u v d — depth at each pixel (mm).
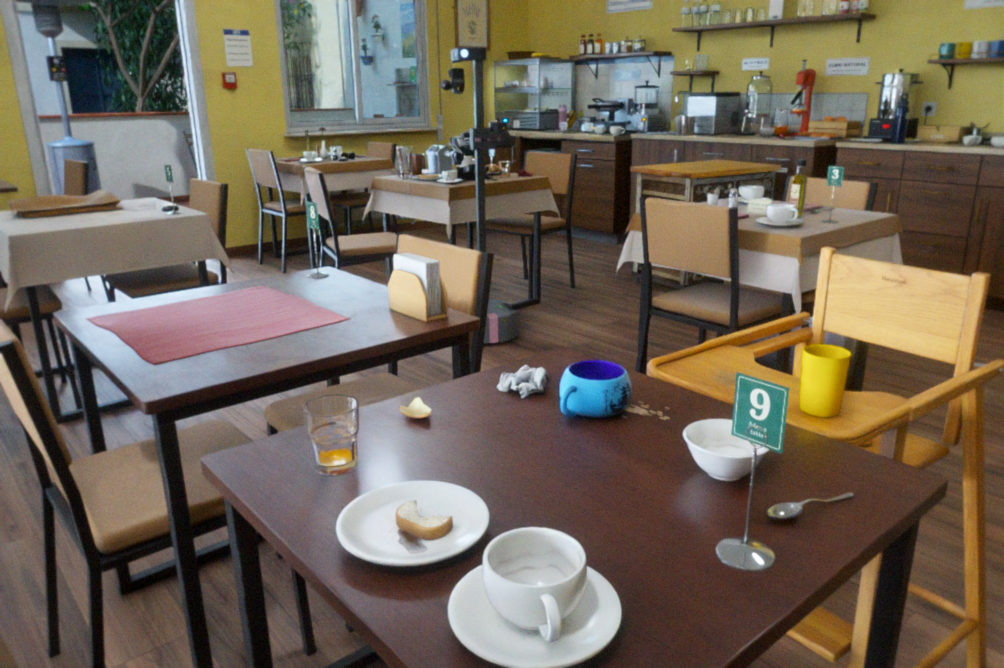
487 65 7105
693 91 6060
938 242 4374
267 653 1112
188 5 5299
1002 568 1994
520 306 4418
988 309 4310
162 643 1753
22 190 4911
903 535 962
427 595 739
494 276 5195
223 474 978
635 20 6349
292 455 1028
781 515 869
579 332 3974
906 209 4474
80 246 2815
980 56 4396
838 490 924
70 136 7619
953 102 4666
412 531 819
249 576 1063
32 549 2121
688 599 729
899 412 1171
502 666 647
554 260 5666
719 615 707
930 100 4761
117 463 1629
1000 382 3246
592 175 6164
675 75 6158
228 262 3157
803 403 1195
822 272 1604
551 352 1422
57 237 2760
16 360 1197
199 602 1372
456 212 3913
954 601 1868
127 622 1824
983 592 1544
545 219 4665
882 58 4927
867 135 5098
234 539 1041
